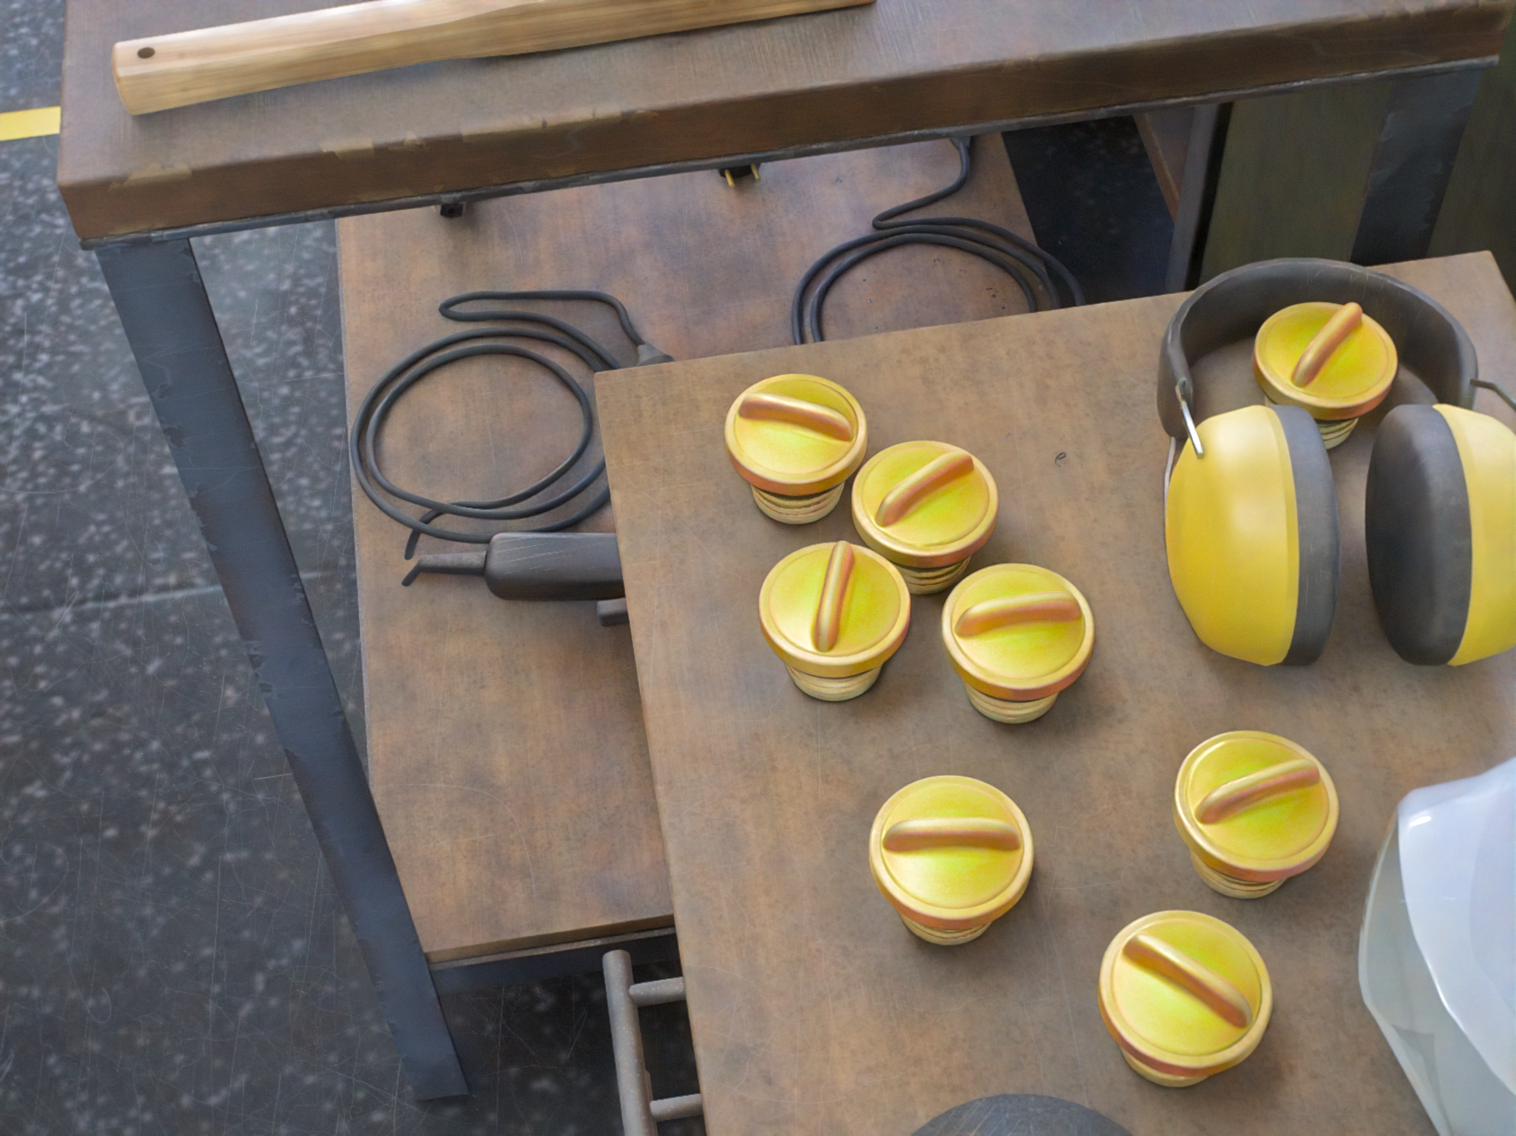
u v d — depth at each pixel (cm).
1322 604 72.7
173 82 81.2
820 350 88.2
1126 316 88.8
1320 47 85.0
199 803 163.7
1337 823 74.8
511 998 153.6
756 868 74.4
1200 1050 66.0
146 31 85.6
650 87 82.9
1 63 213.6
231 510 97.5
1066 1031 70.6
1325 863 73.9
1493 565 72.3
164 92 81.4
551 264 169.1
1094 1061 70.0
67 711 168.9
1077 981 71.6
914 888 69.5
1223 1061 65.9
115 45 81.5
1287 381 81.4
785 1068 70.1
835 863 74.4
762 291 166.8
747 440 80.5
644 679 79.1
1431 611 72.8
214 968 155.6
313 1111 149.1
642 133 83.1
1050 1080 69.6
